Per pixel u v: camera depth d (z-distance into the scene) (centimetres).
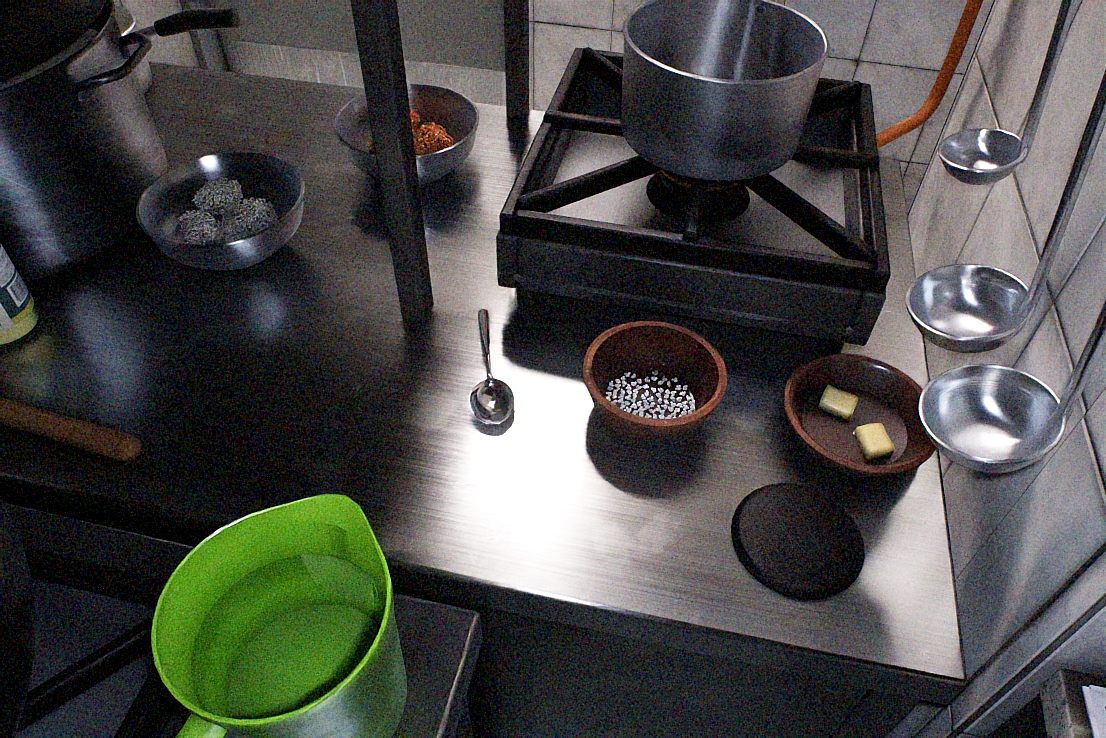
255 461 65.6
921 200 101.0
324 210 89.1
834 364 70.8
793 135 71.6
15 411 66.0
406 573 60.1
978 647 62.1
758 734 70.2
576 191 72.4
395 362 73.5
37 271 78.0
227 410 69.3
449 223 87.9
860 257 66.7
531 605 59.4
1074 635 50.5
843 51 199.8
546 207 71.6
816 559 59.2
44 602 62.0
